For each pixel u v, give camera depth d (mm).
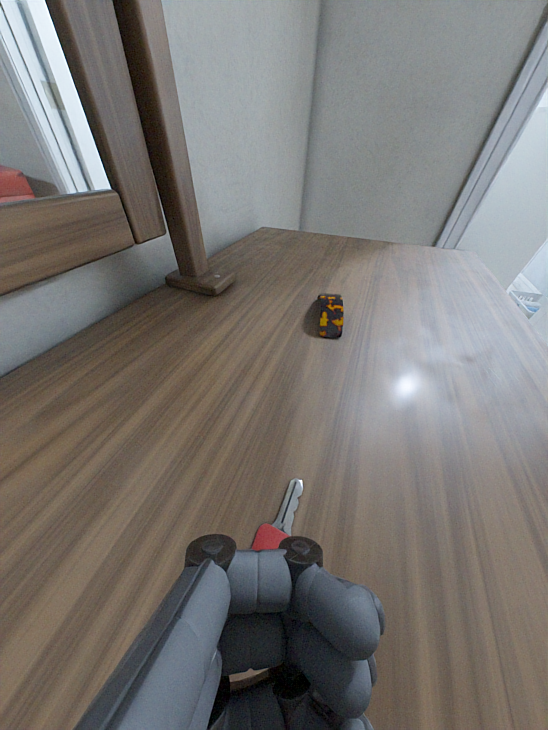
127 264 299
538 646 93
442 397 187
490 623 98
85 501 129
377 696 84
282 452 152
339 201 852
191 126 331
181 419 169
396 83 630
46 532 119
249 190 522
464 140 648
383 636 95
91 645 92
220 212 447
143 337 240
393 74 622
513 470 145
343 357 221
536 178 973
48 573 107
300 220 944
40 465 143
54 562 110
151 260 331
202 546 56
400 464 147
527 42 523
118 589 104
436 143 672
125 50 185
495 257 1184
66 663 89
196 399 182
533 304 1871
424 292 324
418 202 770
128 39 180
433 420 171
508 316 280
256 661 52
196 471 142
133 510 126
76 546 115
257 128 484
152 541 117
